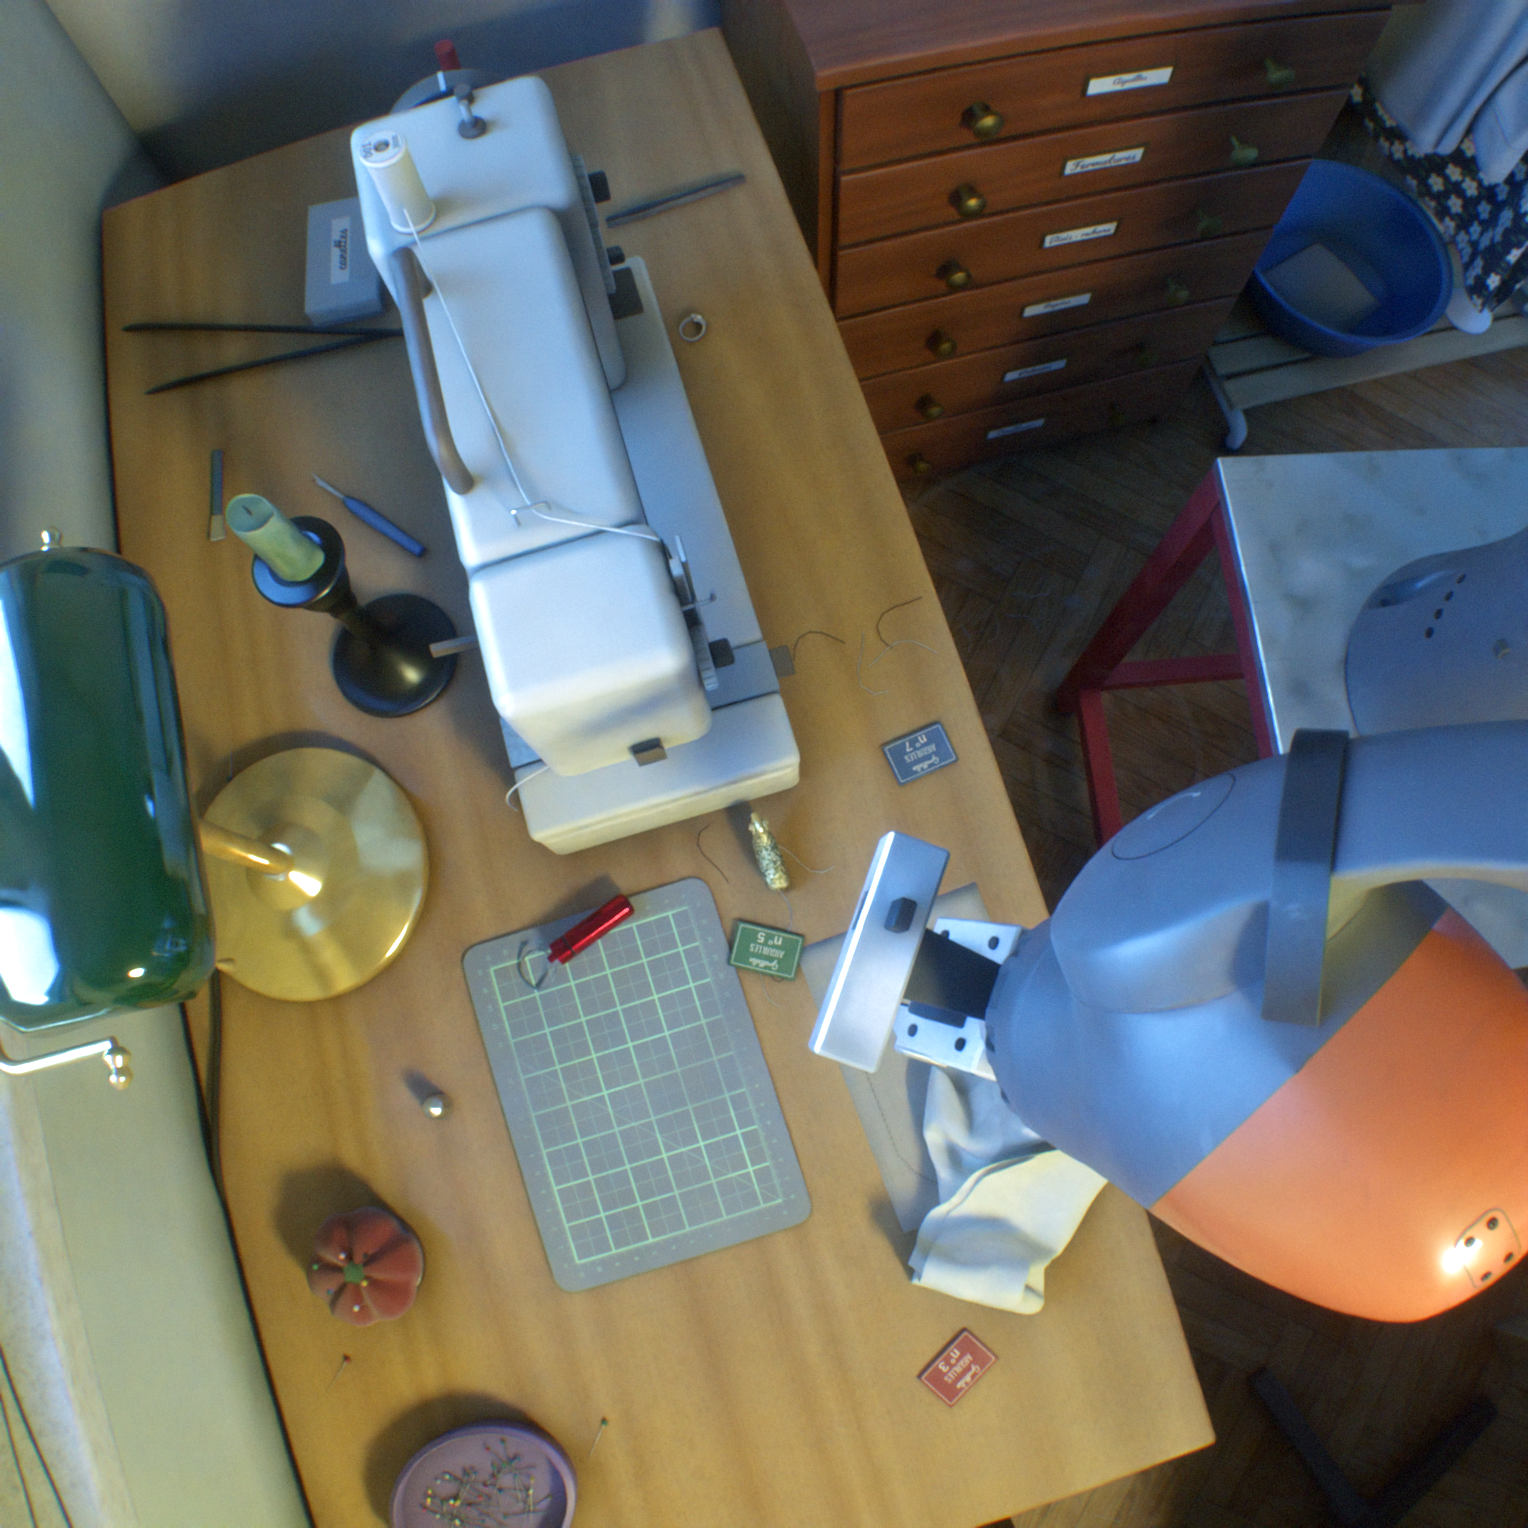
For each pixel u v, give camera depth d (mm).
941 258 1112
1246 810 308
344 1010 759
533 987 758
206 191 934
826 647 820
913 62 833
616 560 526
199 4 964
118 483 861
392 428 868
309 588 643
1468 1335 1356
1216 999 297
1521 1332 1297
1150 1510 1312
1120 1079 322
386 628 779
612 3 1135
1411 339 1642
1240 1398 1346
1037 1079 393
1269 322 1622
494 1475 670
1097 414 1554
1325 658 868
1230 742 1563
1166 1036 306
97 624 491
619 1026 754
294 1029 755
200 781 799
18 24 828
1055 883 1517
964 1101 730
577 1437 689
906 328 1219
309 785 767
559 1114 739
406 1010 759
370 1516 673
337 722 809
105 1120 635
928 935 439
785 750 714
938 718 807
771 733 717
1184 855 312
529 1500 666
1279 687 863
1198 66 919
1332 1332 1364
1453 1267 271
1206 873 301
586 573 524
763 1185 728
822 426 864
